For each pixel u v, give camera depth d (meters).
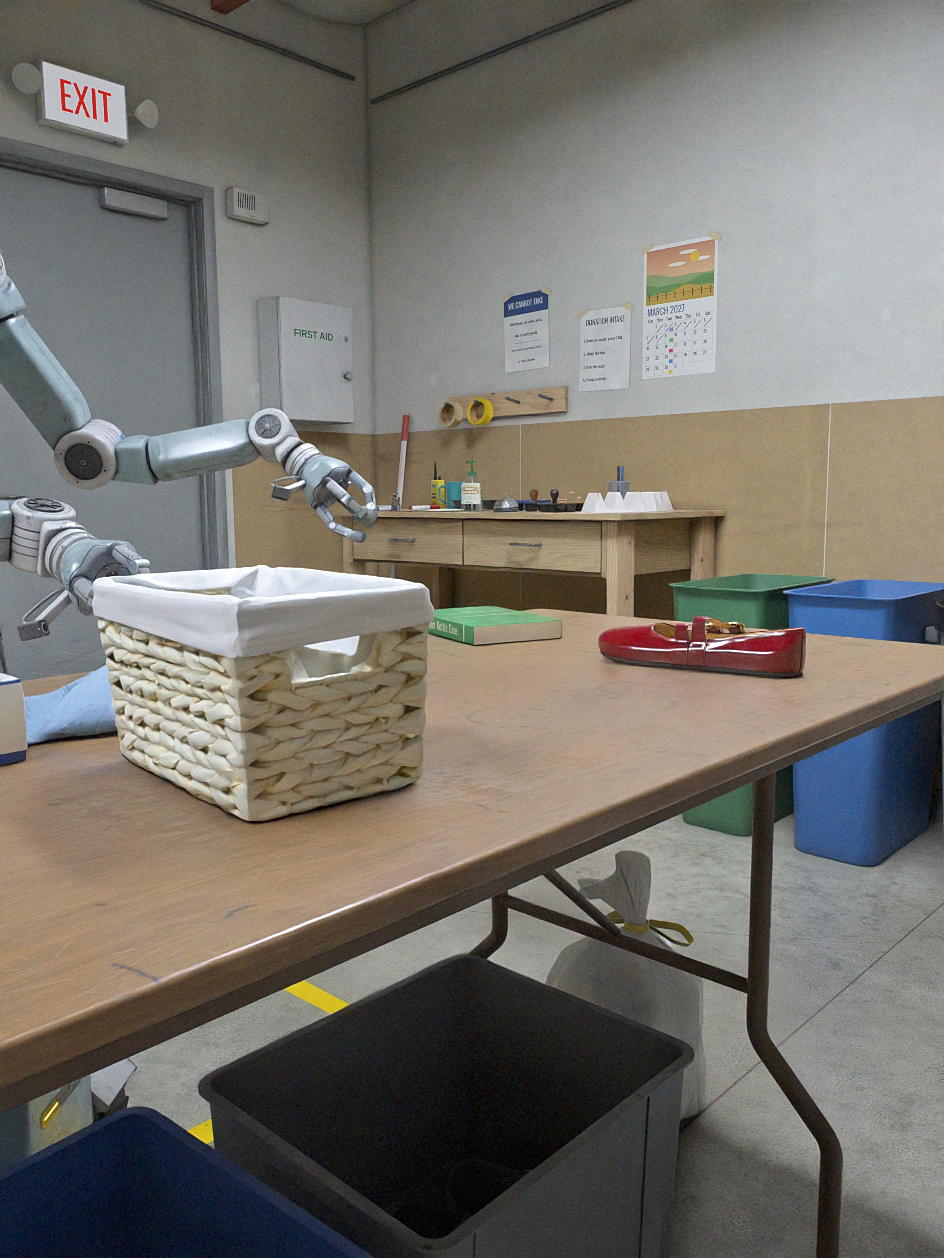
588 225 3.574
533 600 3.927
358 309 4.324
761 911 1.213
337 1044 1.302
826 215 3.000
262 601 0.610
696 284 3.309
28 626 1.025
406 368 4.269
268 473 4.061
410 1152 1.409
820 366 3.060
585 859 2.683
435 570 4.135
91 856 0.582
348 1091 1.319
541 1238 1.027
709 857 2.689
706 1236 1.324
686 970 1.299
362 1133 1.341
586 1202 1.082
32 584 3.484
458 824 0.633
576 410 3.693
